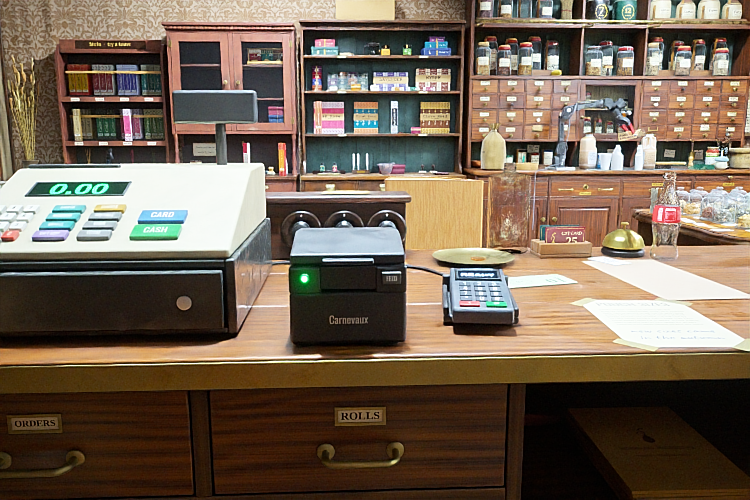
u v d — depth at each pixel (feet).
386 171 15.163
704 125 15.617
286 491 2.551
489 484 2.588
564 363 2.425
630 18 15.131
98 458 2.484
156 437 2.479
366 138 16.005
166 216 2.714
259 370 2.371
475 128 15.366
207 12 15.314
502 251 4.252
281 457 2.521
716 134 15.682
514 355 2.422
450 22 14.866
